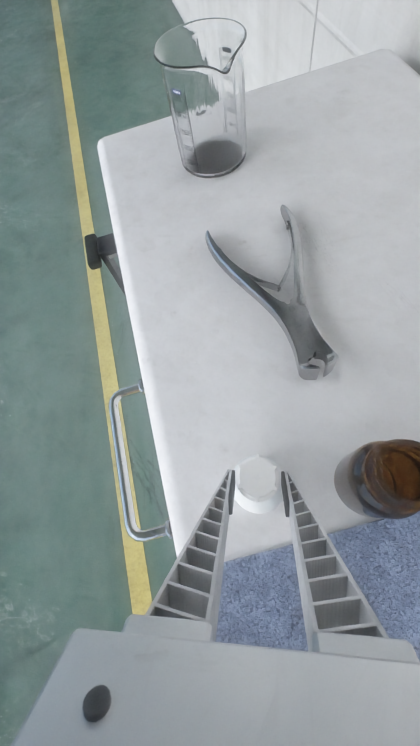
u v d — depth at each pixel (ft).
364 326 1.020
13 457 3.130
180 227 1.312
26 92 6.138
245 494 0.619
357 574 0.750
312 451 0.888
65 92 5.922
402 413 0.896
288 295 1.106
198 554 0.458
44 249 4.279
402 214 1.181
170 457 0.937
